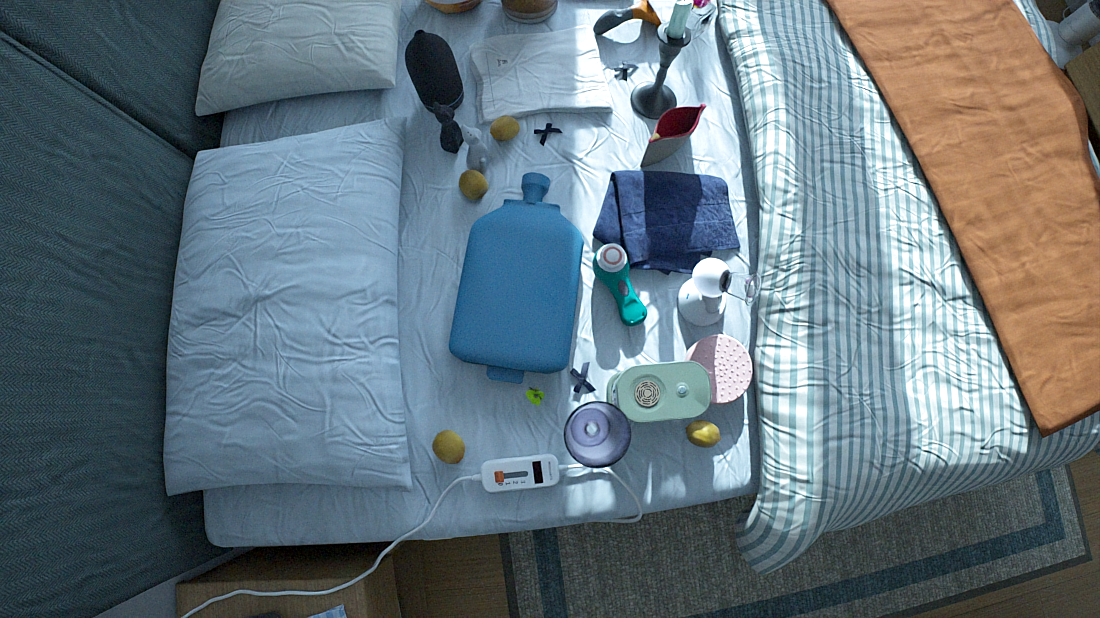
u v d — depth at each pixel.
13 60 0.447
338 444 0.580
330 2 0.735
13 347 0.429
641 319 0.701
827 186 0.705
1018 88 0.752
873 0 0.796
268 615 0.629
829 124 0.736
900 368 0.644
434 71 0.684
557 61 0.814
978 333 0.653
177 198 0.723
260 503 0.657
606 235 0.739
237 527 0.647
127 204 0.611
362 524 0.653
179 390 0.589
